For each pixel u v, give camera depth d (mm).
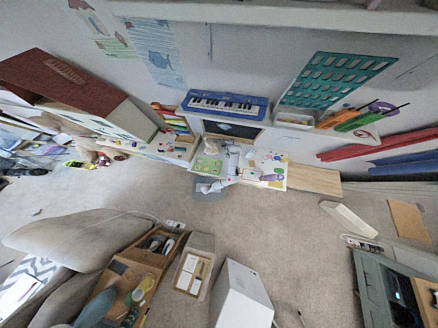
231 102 428
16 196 1481
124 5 181
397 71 302
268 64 351
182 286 823
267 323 744
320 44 282
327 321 977
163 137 952
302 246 1214
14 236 747
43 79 443
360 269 1050
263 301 812
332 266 1139
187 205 1412
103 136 963
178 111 469
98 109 539
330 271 1122
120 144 921
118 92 597
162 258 806
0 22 400
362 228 1122
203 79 453
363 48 273
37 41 443
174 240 1092
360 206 1388
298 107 427
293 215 1350
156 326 973
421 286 762
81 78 498
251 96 440
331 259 1163
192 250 925
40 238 753
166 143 922
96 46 411
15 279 793
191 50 358
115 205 1419
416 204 1392
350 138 398
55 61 420
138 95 648
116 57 438
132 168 1647
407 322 807
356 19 147
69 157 1740
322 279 1096
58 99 462
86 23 345
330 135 405
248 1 164
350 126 373
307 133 415
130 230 1012
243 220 1331
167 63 417
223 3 160
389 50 267
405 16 137
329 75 345
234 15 166
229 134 883
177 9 172
